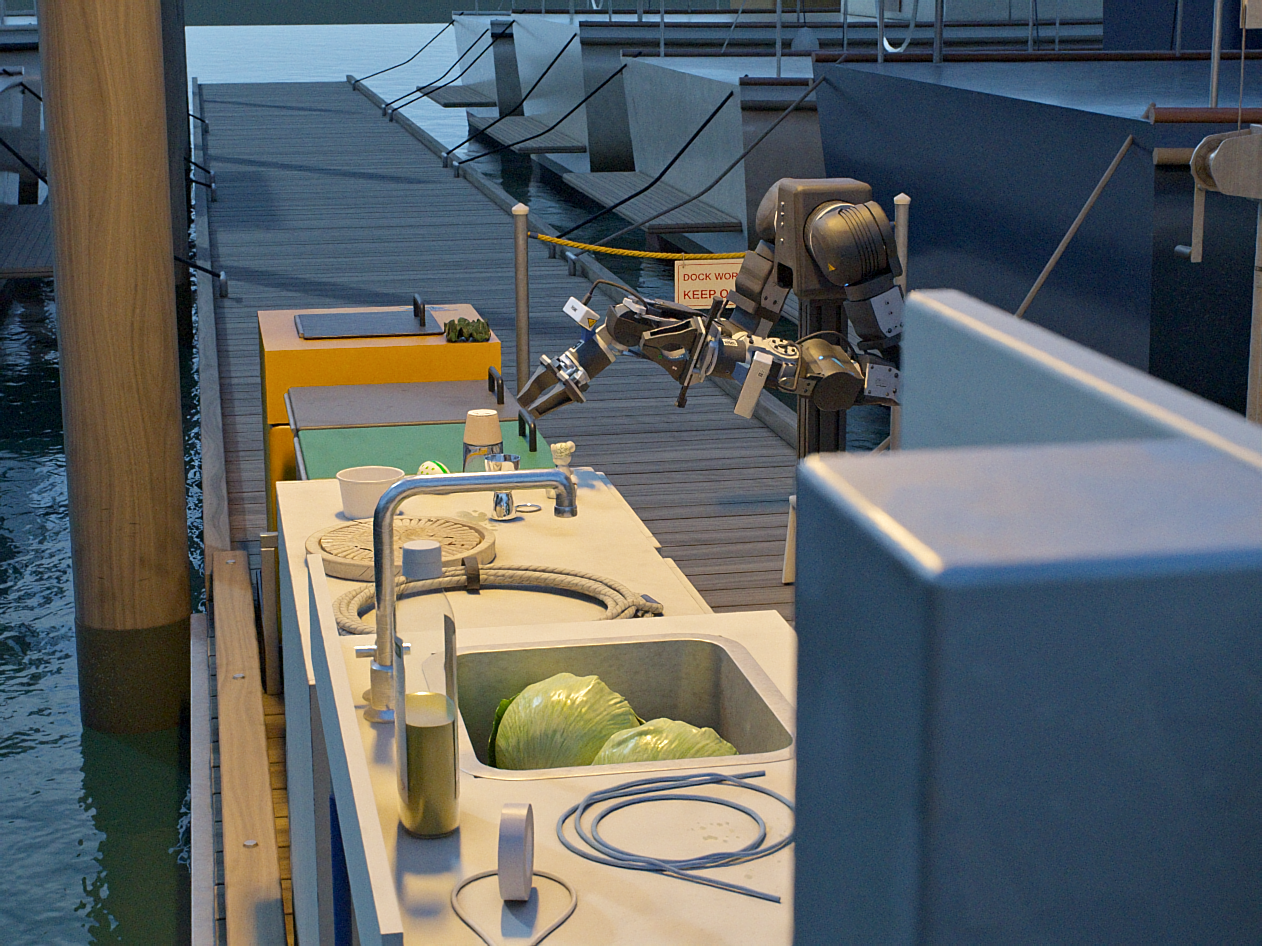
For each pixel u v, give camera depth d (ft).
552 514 10.464
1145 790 1.006
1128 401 1.327
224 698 14.717
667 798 6.240
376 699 6.881
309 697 8.076
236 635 16.069
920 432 1.708
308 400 15.143
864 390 10.429
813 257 10.732
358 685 7.217
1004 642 0.977
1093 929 1.017
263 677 16.504
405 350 16.092
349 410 14.807
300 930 10.692
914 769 0.995
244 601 16.907
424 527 9.887
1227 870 1.023
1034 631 0.978
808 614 1.161
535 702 7.203
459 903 5.565
